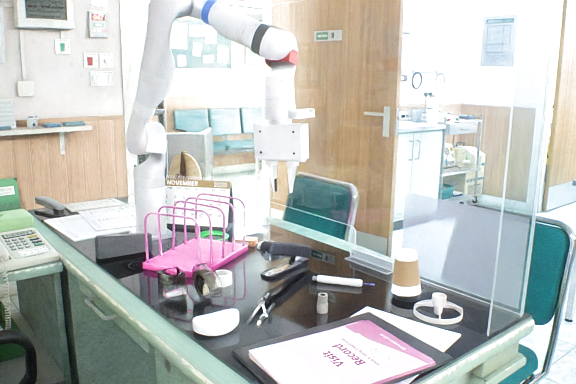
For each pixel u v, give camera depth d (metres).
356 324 1.009
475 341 0.984
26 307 1.822
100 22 3.041
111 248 1.408
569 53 4.833
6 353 1.581
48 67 2.934
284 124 1.250
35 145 2.960
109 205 1.964
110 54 3.133
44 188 3.035
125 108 3.249
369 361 0.875
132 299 1.180
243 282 1.269
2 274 1.351
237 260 1.422
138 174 1.552
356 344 0.932
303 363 0.868
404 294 1.158
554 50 4.724
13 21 2.775
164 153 1.561
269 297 1.184
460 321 1.068
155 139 1.537
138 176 1.554
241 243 1.544
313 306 1.139
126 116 3.263
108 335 1.616
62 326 1.496
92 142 3.165
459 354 0.937
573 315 2.743
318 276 1.269
